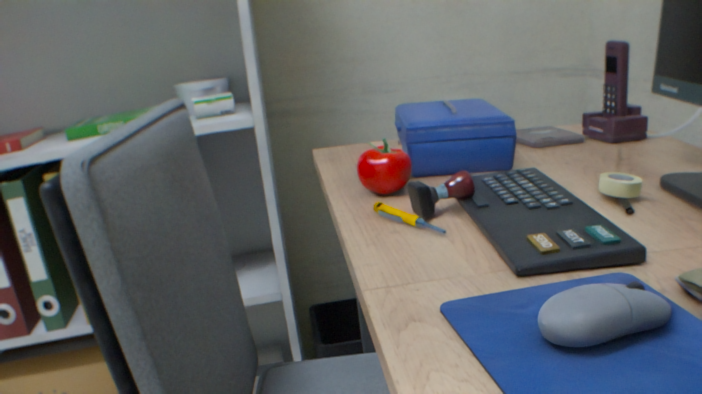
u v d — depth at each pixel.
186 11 1.322
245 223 1.592
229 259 0.957
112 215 0.559
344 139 1.583
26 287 1.309
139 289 0.598
